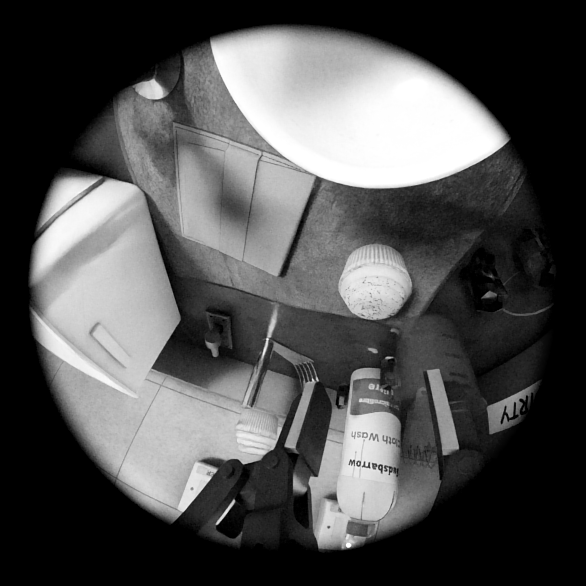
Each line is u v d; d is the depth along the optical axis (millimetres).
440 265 199
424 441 333
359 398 351
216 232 226
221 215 207
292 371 479
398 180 89
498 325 235
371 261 184
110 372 246
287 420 102
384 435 304
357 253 203
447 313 243
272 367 490
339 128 112
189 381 463
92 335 197
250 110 83
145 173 200
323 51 99
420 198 162
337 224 196
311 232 209
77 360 325
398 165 94
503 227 158
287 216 193
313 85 107
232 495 75
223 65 72
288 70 100
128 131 171
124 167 201
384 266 177
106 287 204
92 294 189
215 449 412
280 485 71
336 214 189
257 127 86
